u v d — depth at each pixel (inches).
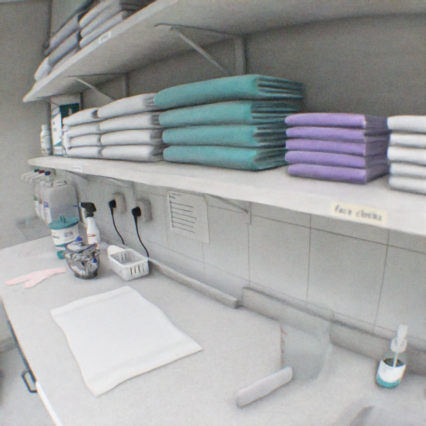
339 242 28.66
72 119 44.99
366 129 17.53
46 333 33.56
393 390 22.36
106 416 22.44
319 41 25.46
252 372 27.72
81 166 37.62
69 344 31.58
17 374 70.80
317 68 26.46
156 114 31.72
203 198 41.07
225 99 23.54
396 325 25.50
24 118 77.54
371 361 26.66
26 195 82.05
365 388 23.48
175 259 49.01
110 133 37.65
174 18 23.59
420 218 12.11
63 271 49.92
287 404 23.38
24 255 57.52
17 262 54.15
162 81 42.71
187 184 23.14
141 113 32.39
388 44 21.01
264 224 34.89
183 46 34.45
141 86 46.64
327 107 26.87
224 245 40.28
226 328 34.86
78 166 38.38
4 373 70.09
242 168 23.88
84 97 63.05
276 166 24.66
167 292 43.34
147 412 23.23
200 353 30.90
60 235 58.88
